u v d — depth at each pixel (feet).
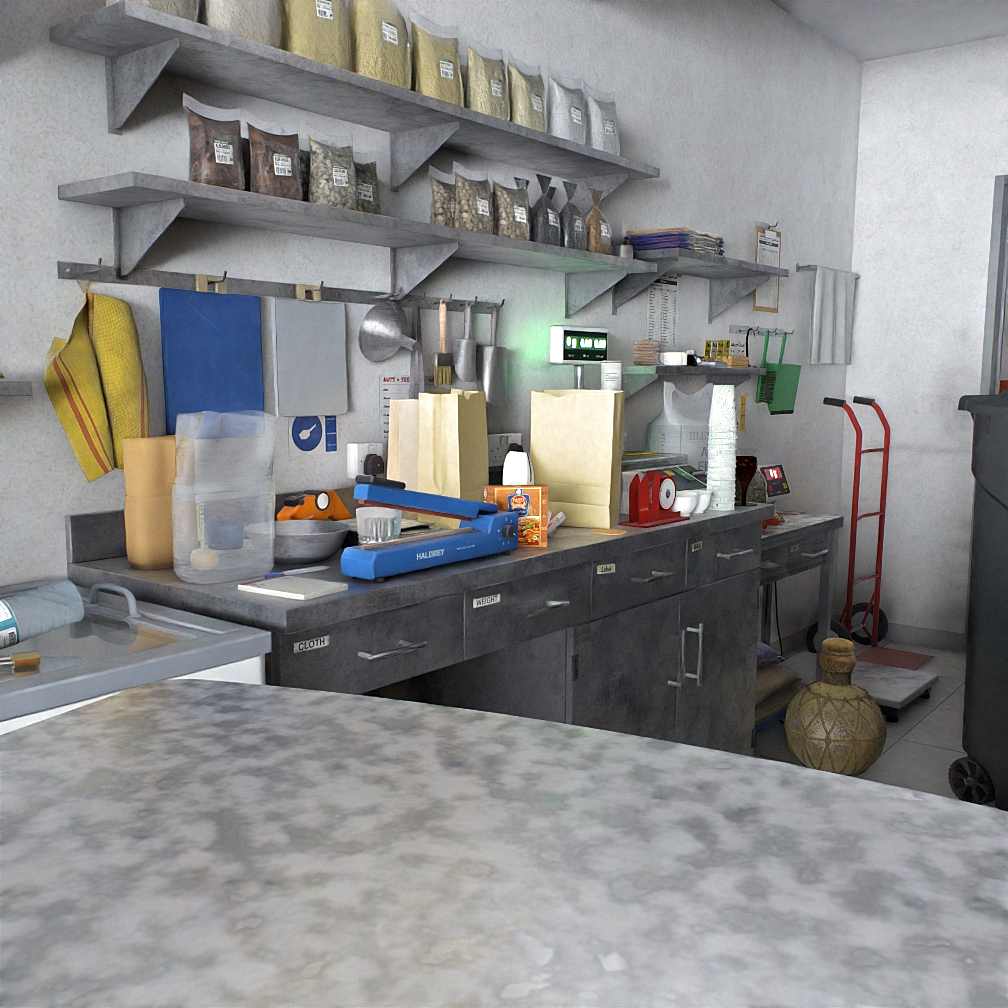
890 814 2.102
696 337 12.587
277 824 2.031
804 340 15.095
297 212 6.711
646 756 2.408
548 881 1.810
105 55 6.416
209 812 2.085
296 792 2.186
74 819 2.052
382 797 2.163
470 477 7.519
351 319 8.206
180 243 6.962
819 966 1.559
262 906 1.720
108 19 5.793
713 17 12.245
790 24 13.845
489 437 9.470
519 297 9.842
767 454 14.443
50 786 2.214
